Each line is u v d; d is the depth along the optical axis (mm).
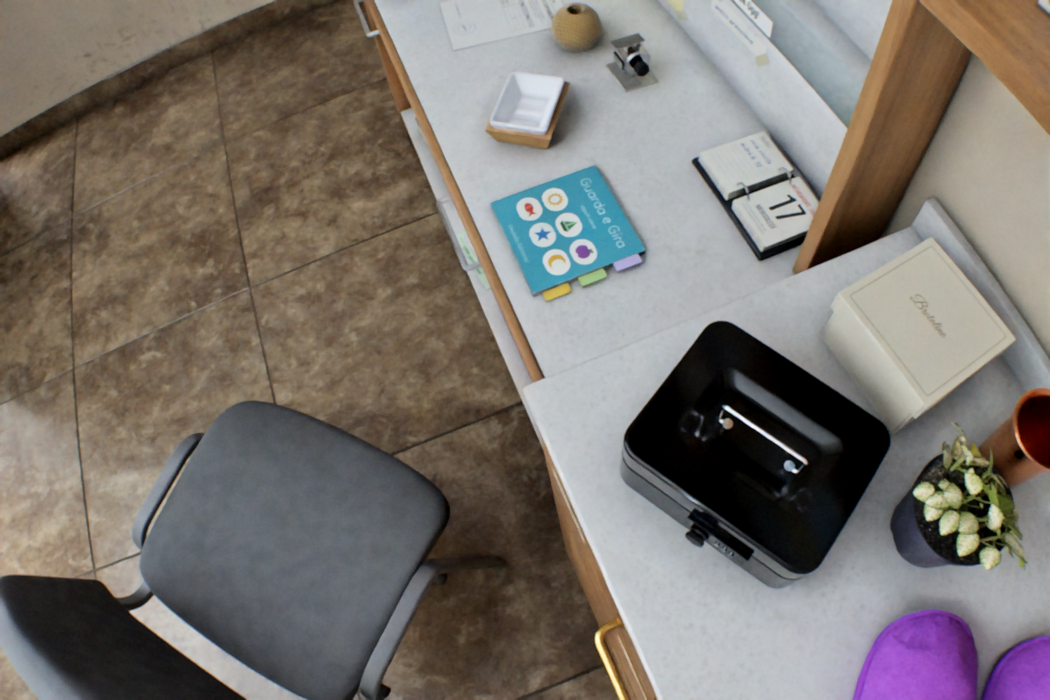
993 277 679
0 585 769
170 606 1061
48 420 1766
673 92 1056
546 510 1567
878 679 532
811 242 819
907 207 794
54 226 2109
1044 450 597
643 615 611
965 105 628
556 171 998
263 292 1894
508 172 1004
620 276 911
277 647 1024
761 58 935
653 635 602
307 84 2273
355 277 1889
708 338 629
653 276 908
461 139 1042
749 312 739
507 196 984
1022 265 634
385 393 1727
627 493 663
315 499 1133
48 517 1632
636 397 706
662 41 1113
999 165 615
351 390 1737
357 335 1807
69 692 681
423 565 1057
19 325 1932
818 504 553
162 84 2379
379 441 1671
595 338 874
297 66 2325
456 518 1573
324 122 2176
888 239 768
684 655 591
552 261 918
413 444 1662
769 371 610
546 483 1595
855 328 641
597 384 716
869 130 631
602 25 1141
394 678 1419
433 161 1896
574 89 1073
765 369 611
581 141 1021
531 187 989
